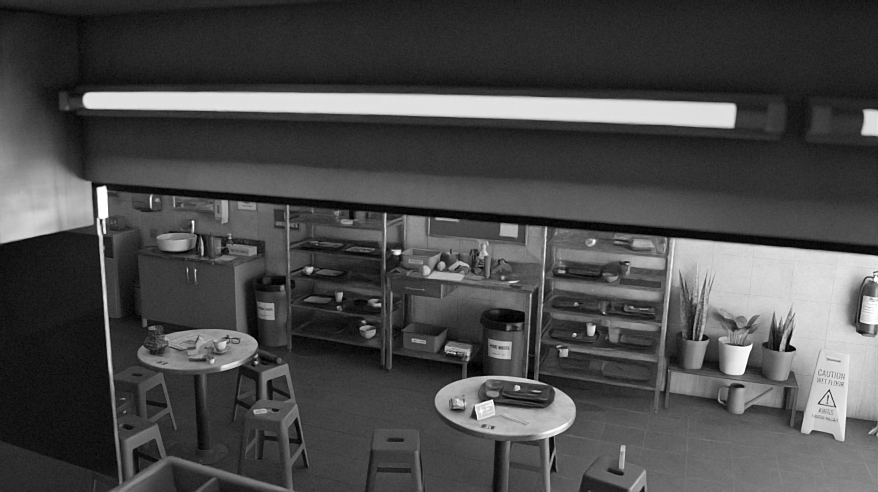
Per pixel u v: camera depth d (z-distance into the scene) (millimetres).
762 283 5335
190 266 6664
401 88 1047
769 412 5355
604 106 914
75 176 1341
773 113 838
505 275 5910
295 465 4446
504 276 5880
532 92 979
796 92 896
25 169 1230
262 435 4449
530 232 5929
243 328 6695
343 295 6664
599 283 5331
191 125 1245
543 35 1001
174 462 1421
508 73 1028
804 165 908
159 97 1167
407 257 6025
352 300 6558
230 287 6533
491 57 1033
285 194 1199
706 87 935
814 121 823
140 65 1265
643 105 899
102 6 1153
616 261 5712
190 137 1250
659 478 4375
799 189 915
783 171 918
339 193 1161
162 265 6788
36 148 1249
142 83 1270
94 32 1292
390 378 5915
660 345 5239
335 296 6478
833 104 846
